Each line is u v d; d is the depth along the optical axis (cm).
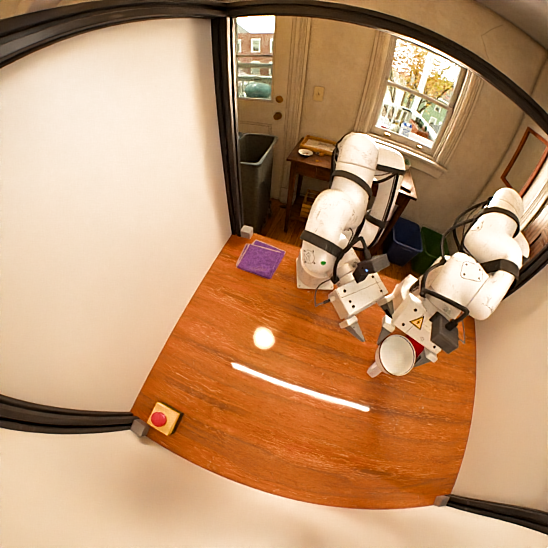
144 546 8.5
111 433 35.8
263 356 61.2
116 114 22.6
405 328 34.4
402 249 171.7
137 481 23.4
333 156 42.1
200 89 36.0
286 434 49.3
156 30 17.4
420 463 41.0
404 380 56.5
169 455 41.8
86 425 29.2
